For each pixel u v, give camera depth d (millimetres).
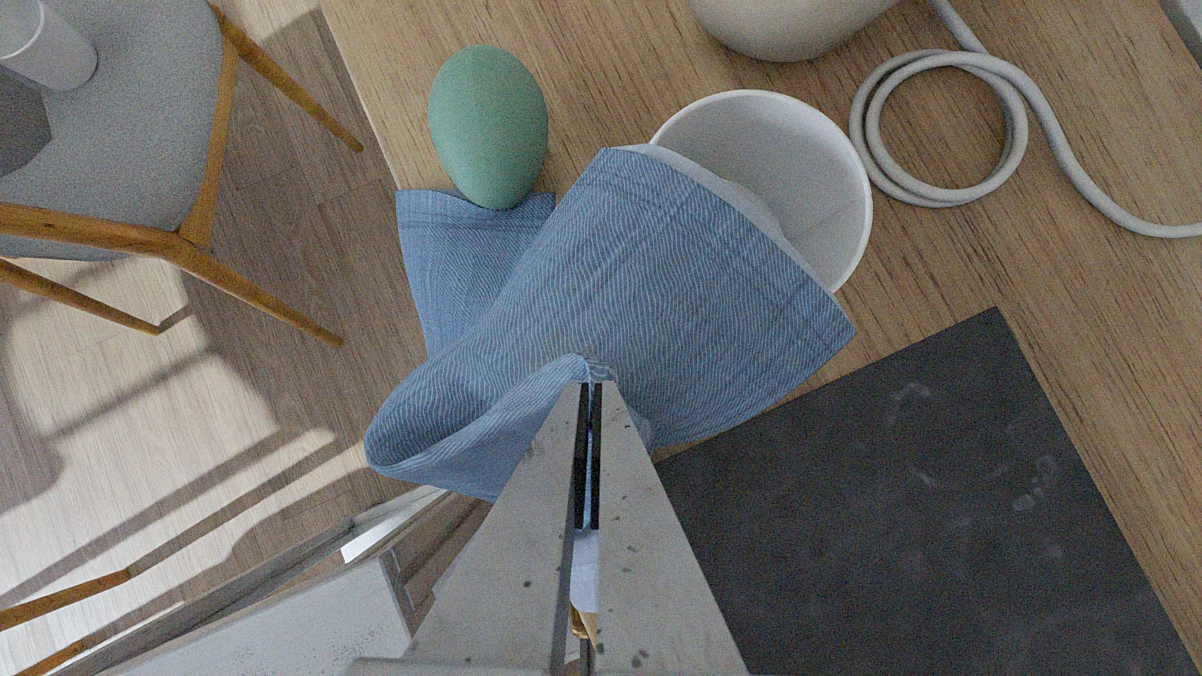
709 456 250
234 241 1088
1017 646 240
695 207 179
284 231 1091
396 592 272
